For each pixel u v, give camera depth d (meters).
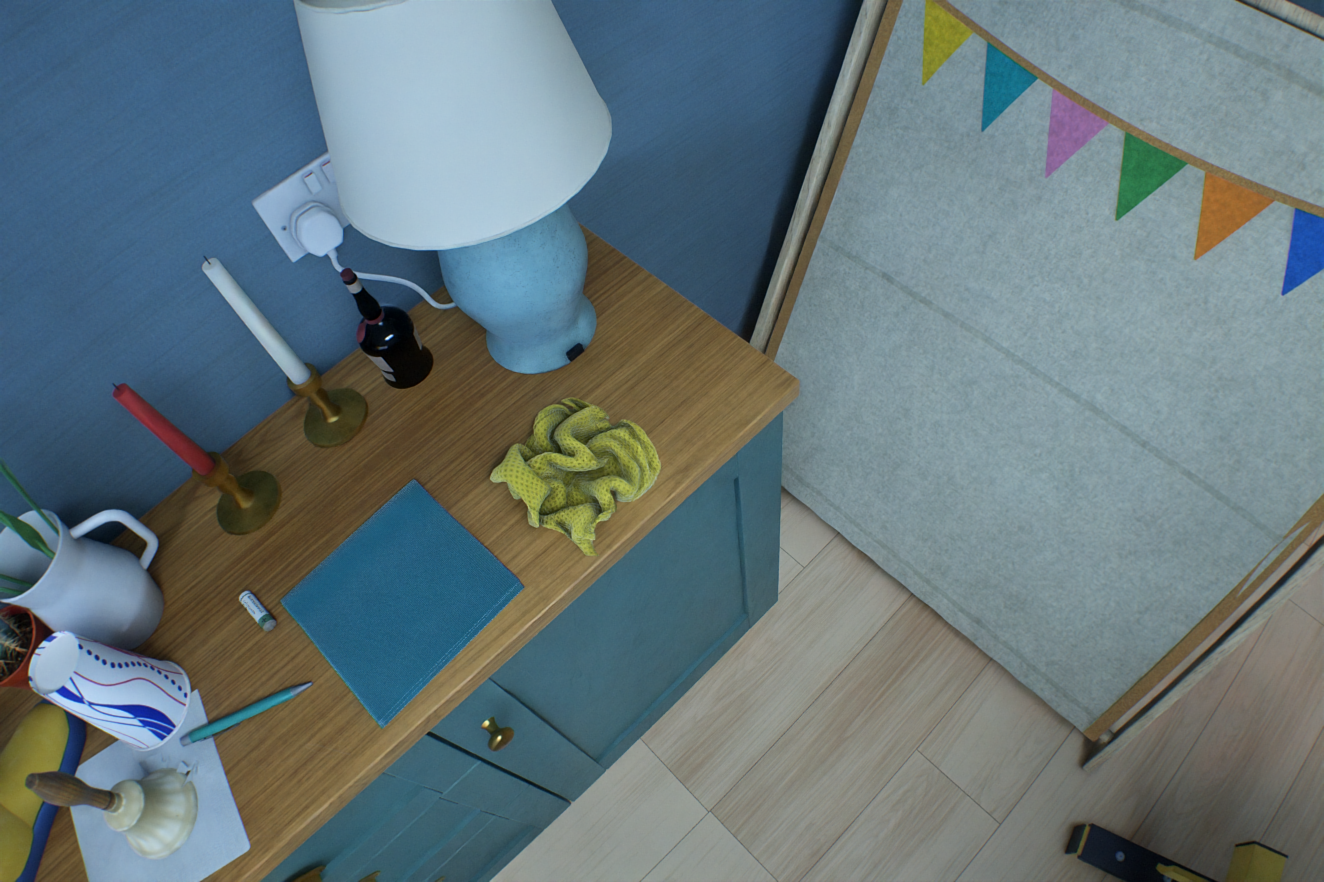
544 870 1.284
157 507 0.804
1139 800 1.228
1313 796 1.178
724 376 0.813
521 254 0.693
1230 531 0.974
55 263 0.608
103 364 0.695
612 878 1.267
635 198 1.124
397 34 0.476
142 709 0.628
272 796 0.628
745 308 1.557
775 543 1.133
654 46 0.967
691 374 0.819
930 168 1.115
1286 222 0.811
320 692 0.675
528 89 0.542
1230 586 0.993
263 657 0.698
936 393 1.244
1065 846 1.208
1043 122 0.977
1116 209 0.950
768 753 1.353
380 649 0.687
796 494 1.537
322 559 0.748
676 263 1.295
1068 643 1.211
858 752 1.336
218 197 0.689
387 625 0.699
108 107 0.569
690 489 0.764
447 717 0.708
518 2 0.512
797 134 1.317
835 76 1.290
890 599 1.478
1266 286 0.851
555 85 0.562
